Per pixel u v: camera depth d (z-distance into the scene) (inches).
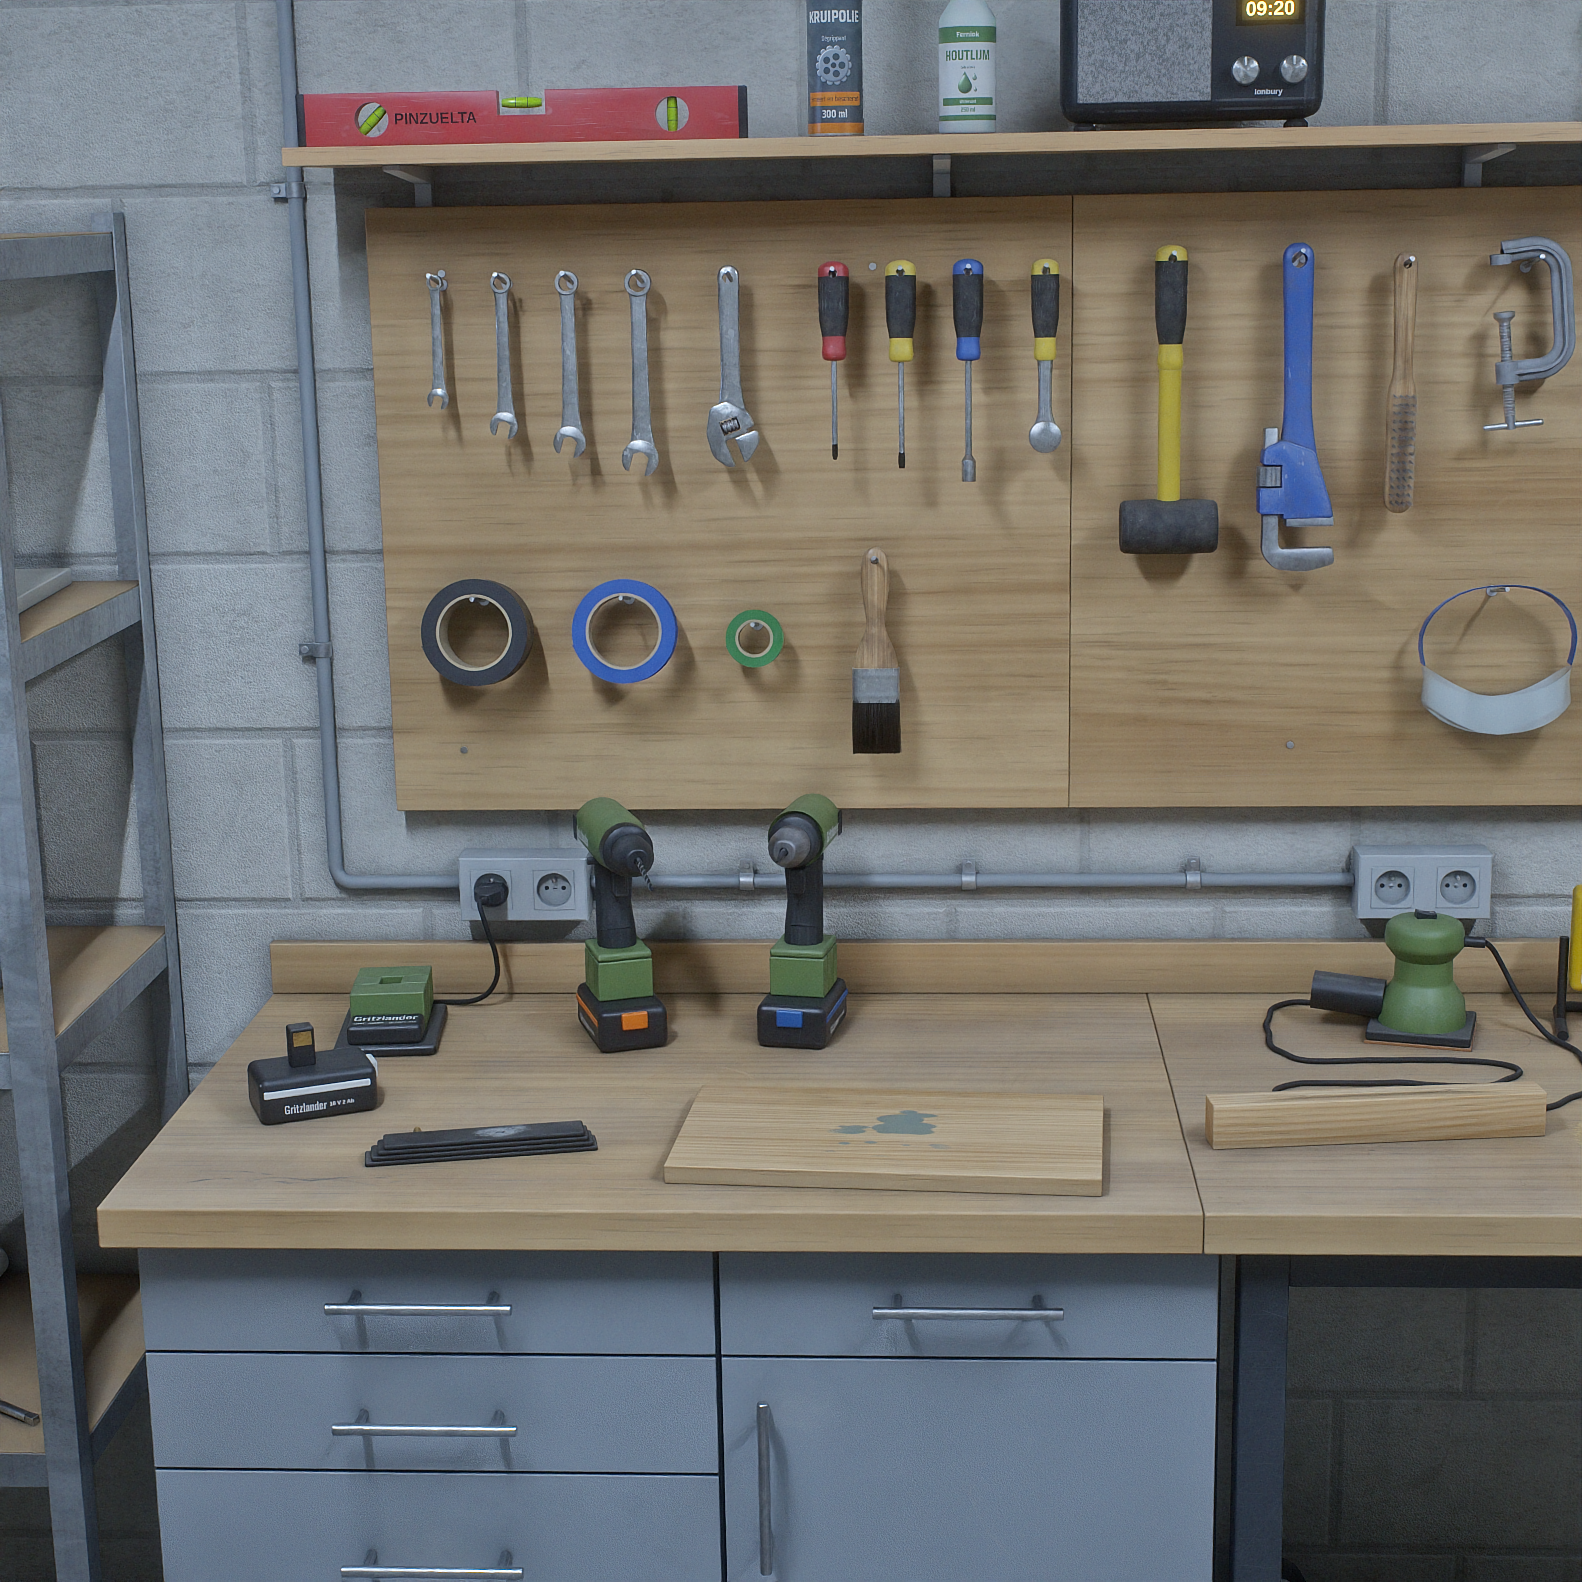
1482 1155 94.32
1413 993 106.37
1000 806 111.66
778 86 106.90
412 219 107.43
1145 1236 89.81
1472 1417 118.51
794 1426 93.92
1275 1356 92.15
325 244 109.43
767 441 108.67
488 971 115.45
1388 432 105.31
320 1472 95.47
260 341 110.52
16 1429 105.01
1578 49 104.77
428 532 110.38
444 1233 91.30
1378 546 108.20
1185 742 110.56
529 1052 107.66
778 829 106.50
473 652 111.46
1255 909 113.67
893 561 109.52
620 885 107.35
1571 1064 103.81
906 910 114.59
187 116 108.56
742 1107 98.67
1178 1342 92.32
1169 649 109.69
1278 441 105.27
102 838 115.98
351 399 110.86
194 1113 101.20
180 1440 95.47
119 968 109.73
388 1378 94.42
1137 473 108.09
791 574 109.89
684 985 115.07
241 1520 96.08
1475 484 107.39
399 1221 91.29
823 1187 92.35
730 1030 110.00
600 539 110.02
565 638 111.09
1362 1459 119.29
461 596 108.34
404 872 115.53
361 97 100.56
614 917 108.46
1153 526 105.44
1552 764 109.87
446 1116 100.34
